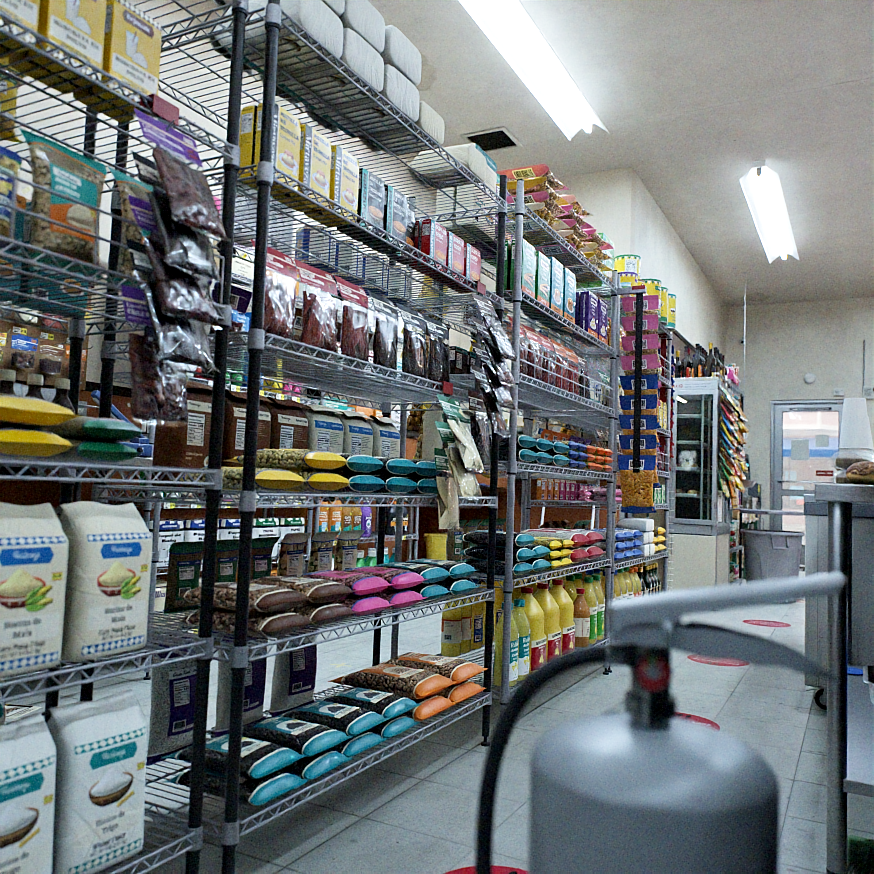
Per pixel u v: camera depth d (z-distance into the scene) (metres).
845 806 1.701
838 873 1.690
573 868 0.605
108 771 1.314
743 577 8.210
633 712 0.664
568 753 0.642
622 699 3.187
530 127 5.713
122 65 1.375
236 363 2.017
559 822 0.619
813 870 1.766
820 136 5.687
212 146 1.505
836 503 1.745
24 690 2.997
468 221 2.938
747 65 4.793
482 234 3.050
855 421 2.489
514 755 2.463
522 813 2.021
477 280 2.561
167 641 1.573
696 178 6.515
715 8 4.248
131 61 1.392
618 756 0.621
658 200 7.029
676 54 4.703
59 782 1.266
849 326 10.122
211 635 1.512
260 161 1.590
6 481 3.244
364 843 1.819
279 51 1.793
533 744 2.577
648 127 5.646
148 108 1.373
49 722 1.289
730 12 4.278
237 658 1.522
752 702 3.215
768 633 4.903
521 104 5.378
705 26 4.413
